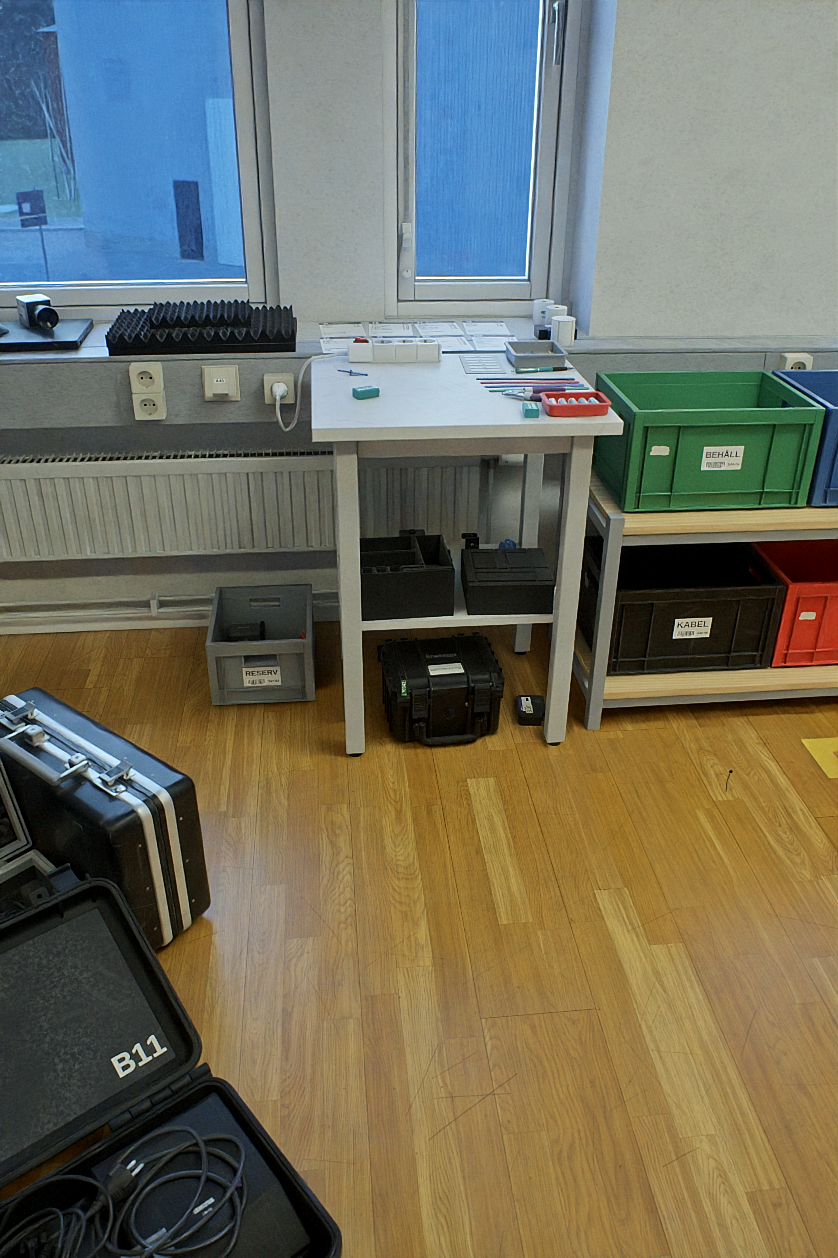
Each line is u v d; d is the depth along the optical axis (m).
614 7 2.019
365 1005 1.544
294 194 2.291
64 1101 1.264
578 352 2.236
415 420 1.745
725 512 2.039
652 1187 1.288
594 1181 1.295
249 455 2.312
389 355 2.092
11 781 1.602
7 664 2.423
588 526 2.590
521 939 1.667
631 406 1.942
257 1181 1.177
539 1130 1.359
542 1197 1.275
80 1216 1.109
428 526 2.438
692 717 2.256
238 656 2.217
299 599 2.462
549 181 2.375
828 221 2.264
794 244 2.283
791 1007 1.546
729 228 2.250
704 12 2.024
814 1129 1.361
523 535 2.322
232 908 1.721
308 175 2.273
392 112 2.253
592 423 1.749
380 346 2.080
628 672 2.214
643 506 2.023
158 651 2.487
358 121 2.228
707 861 1.839
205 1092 1.293
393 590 1.997
